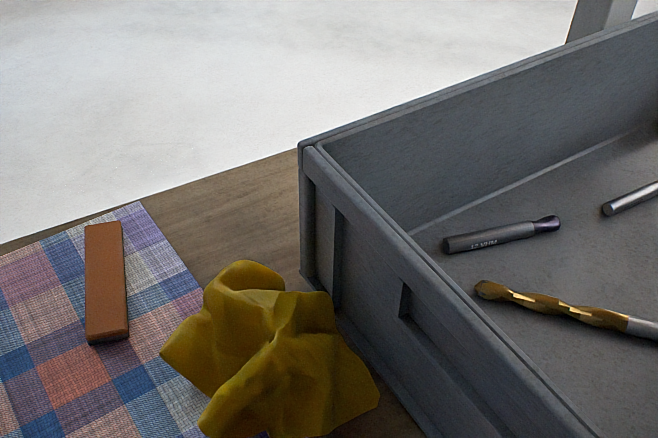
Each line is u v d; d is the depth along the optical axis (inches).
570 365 15.26
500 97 16.73
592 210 19.02
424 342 12.69
